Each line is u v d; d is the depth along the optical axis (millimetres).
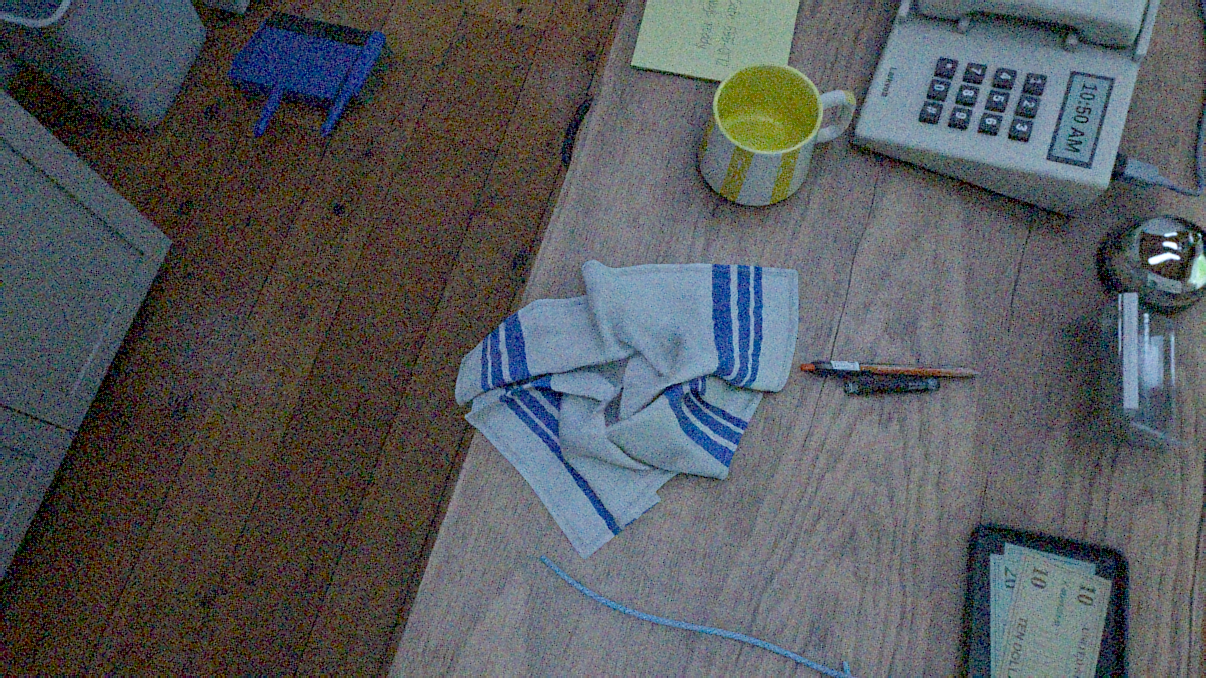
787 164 686
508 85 1875
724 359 650
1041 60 730
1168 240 672
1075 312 706
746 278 720
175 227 1782
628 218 743
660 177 755
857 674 621
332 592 1539
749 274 721
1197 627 626
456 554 655
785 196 733
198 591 1545
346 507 1587
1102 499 657
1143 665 619
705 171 738
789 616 635
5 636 1528
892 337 703
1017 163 698
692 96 781
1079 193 694
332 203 1792
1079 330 701
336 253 1755
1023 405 682
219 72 1903
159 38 1769
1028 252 724
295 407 1653
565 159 904
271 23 1934
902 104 741
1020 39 742
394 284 1729
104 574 1558
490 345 714
